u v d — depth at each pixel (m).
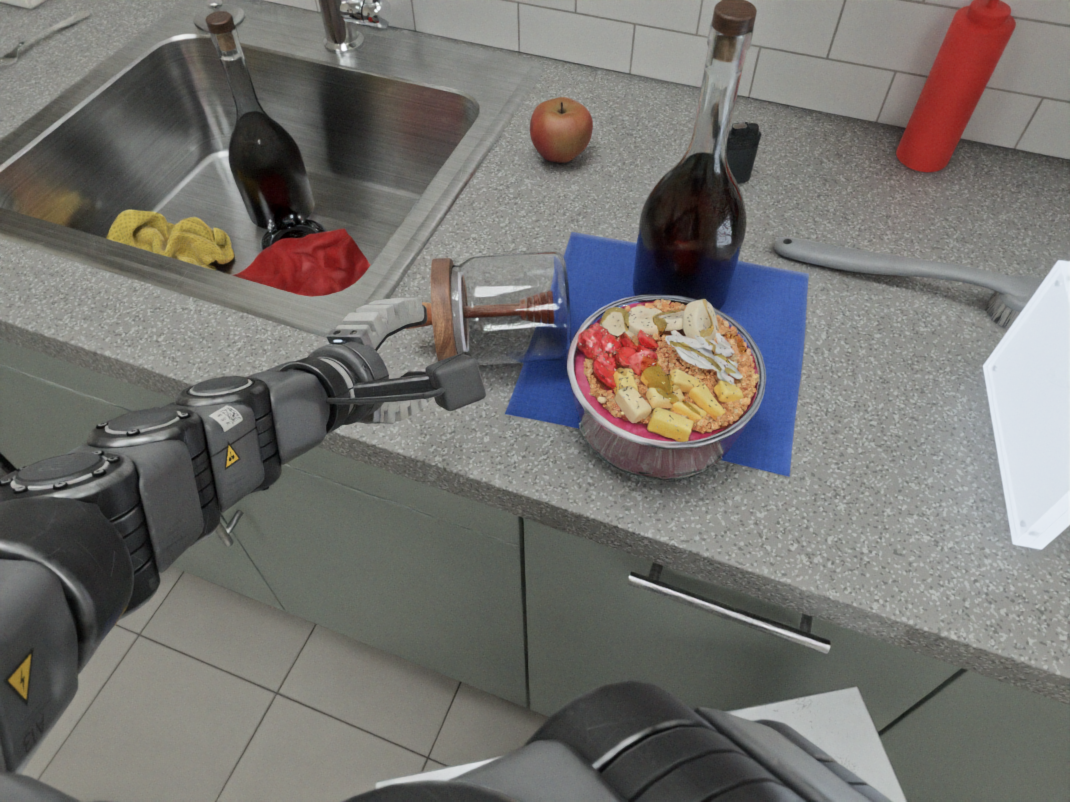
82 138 0.973
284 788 1.333
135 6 1.108
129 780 1.344
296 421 0.411
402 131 1.046
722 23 0.540
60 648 0.223
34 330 0.741
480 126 0.925
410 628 1.163
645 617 0.821
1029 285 0.712
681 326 0.612
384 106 1.028
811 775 0.162
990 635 0.556
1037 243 0.798
